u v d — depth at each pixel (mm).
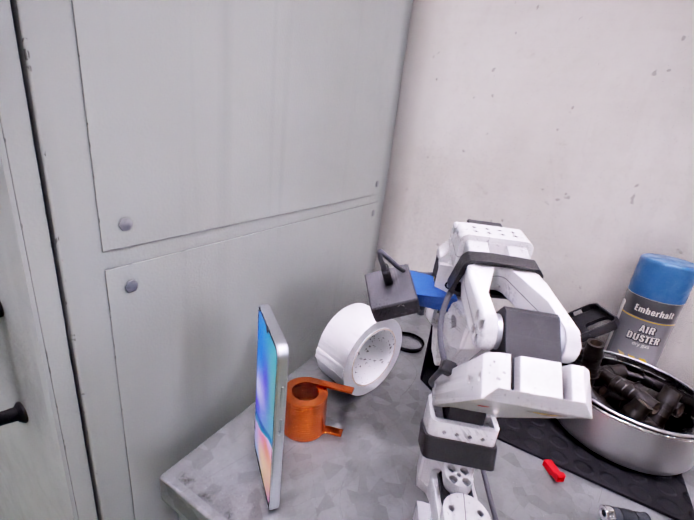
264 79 397
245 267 449
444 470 294
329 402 464
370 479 368
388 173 740
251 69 378
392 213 756
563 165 587
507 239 280
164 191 331
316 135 501
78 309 296
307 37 436
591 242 592
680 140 511
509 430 445
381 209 755
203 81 336
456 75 634
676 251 541
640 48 509
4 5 217
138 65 285
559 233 612
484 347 206
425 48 649
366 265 761
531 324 199
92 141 272
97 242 294
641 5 498
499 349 204
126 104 285
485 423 308
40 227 262
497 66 600
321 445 400
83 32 250
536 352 194
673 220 535
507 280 265
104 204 290
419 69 662
